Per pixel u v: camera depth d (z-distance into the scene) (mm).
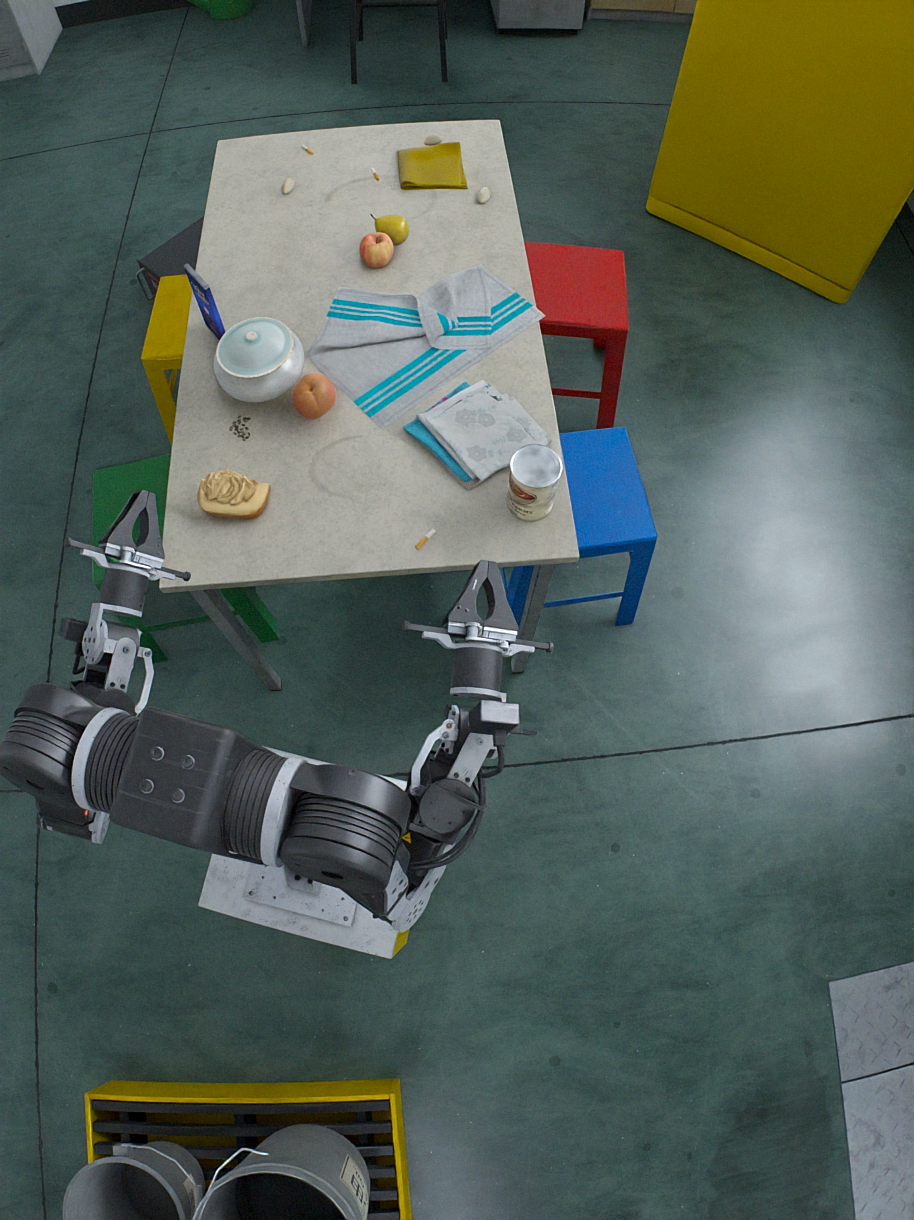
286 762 670
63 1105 1501
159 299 1848
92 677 901
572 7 2964
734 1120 1530
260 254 1510
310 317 1440
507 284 1482
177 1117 1500
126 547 887
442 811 813
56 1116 1489
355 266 1496
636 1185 1474
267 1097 1422
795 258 2426
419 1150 1505
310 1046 1591
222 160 1639
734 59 1956
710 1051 1596
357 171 1618
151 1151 1267
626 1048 1601
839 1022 1616
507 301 1462
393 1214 1330
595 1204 1457
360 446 1325
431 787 803
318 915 1272
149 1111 1392
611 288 1879
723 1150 1502
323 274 1486
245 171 1621
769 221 2365
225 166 1629
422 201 1578
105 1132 1424
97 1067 1543
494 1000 1644
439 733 817
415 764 814
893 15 1598
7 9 2686
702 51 1988
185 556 1239
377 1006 1633
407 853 762
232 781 646
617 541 1599
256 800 638
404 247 1519
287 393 1368
